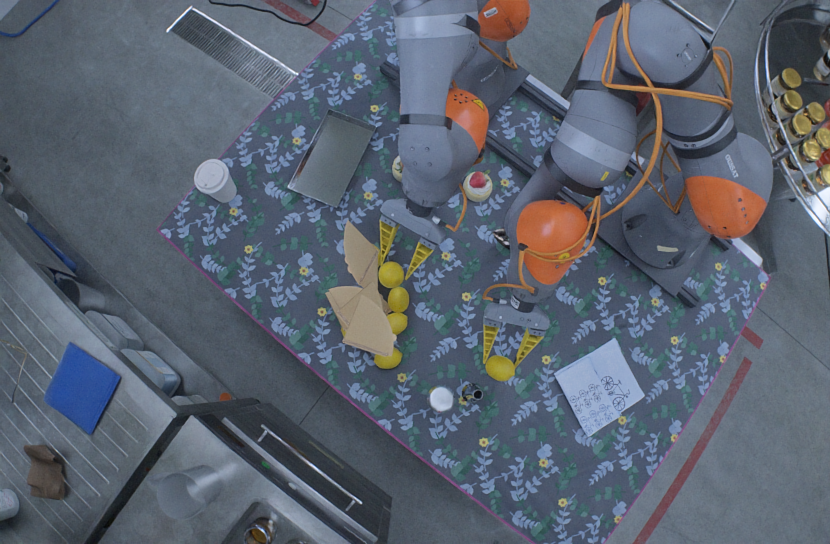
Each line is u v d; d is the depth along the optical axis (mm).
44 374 1199
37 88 2326
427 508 1957
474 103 856
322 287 1369
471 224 1407
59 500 1134
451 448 1289
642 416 1306
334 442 2006
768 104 1395
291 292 1366
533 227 922
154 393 1193
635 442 1292
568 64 2354
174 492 1173
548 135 1463
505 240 1396
